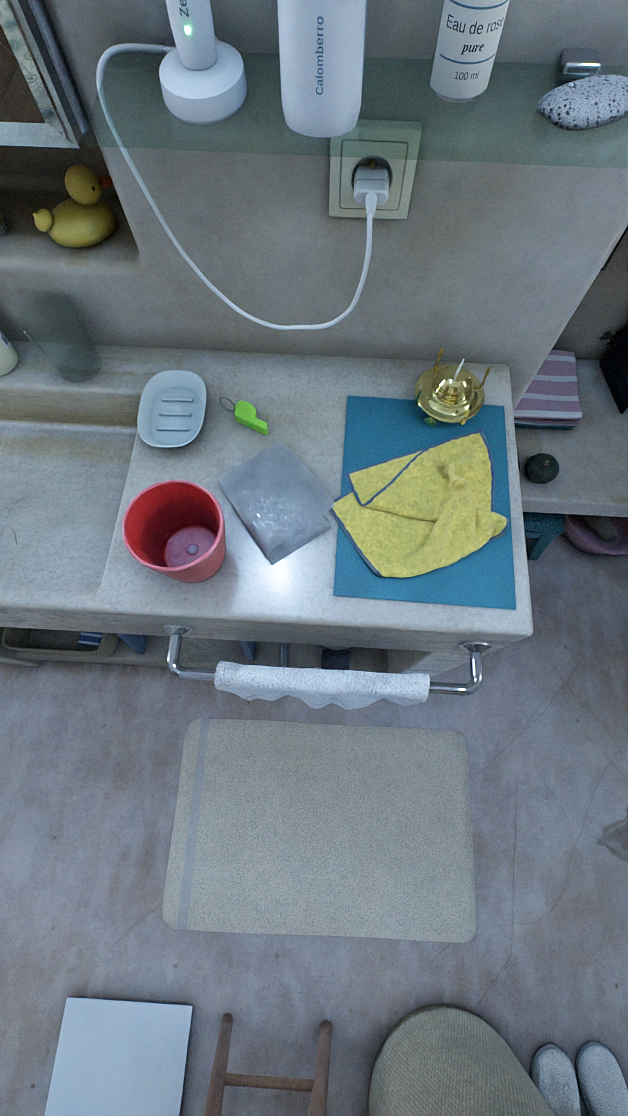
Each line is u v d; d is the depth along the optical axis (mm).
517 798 1286
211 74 337
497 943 1178
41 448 735
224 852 1236
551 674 1396
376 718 1354
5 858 1235
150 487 518
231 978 1152
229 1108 1073
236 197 494
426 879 1216
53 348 702
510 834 1257
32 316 661
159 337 684
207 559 500
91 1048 1087
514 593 577
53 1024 1122
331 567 589
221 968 1159
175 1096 1060
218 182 482
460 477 592
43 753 1320
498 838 1254
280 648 1294
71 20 375
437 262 550
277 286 593
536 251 531
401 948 1173
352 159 445
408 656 958
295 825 1254
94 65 400
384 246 536
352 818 1261
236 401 672
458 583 581
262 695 672
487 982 1151
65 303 636
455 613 570
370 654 1296
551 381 1143
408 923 1183
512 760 1318
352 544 597
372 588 578
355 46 307
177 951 1170
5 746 1326
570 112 342
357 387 681
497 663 1407
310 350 691
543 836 1256
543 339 648
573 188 468
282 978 1153
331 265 561
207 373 688
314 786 1286
